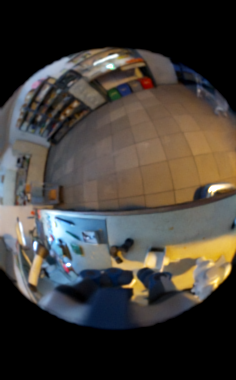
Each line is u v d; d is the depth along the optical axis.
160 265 0.124
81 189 1.506
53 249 0.517
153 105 0.928
